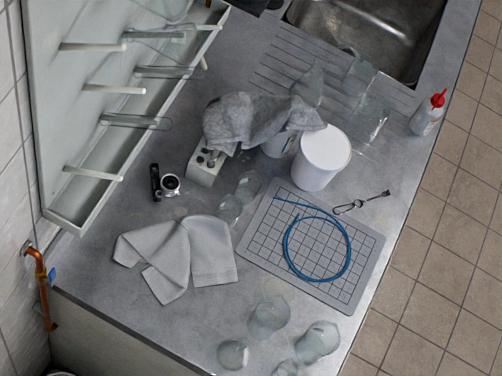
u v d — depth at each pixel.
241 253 1.571
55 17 0.862
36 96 0.947
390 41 2.124
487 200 2.626
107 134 1.379
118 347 1.688
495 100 2.824
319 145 1.536
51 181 1.211
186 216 1.568
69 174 1.290
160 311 1.523
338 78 1.765
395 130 1.707
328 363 1.473
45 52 0.893
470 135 2.748
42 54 0.888
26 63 0.895
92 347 1.831
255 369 1.470
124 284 1.547
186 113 1.719
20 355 1.798
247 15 1.845
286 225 1.598
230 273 1.546
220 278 1.545
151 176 1.631
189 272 1.546
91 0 0.940
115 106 1.336
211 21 1.494
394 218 1.610
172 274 1.543
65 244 1.547
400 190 1.640
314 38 1.819
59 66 0.963
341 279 1.546
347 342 1.491
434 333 2.410
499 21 3.013
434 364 2.363
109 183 1.338
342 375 2.356
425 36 1.989
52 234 1.462
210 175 1.583
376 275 1.553
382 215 1.613
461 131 2.755
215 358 1.481
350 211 1.617
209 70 1.771
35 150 1.089
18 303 1.501
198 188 1.639
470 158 2.704
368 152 1.681
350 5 2.158
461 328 2.415
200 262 1.552
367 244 1.579
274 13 1.850
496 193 2.639
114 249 1.579
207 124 1.522
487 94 2.835
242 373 1.467
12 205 1.136
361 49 2.110
